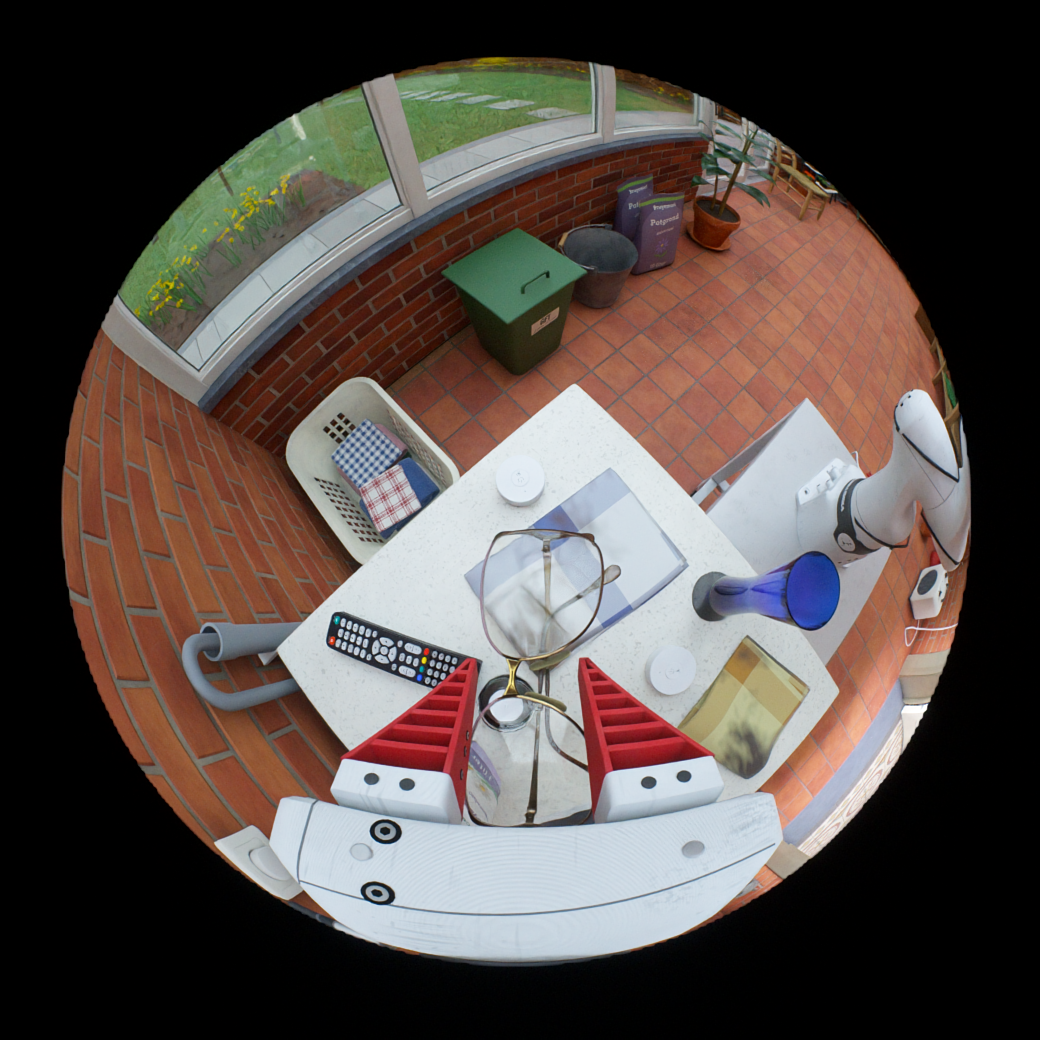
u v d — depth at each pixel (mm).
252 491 892
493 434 1410
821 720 1092
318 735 482
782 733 391
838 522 474
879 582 1183
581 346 1468
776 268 1541
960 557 198
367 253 913
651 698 420
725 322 1467
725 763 380
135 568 337
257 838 198
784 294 1499
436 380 1474
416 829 72
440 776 92
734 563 446
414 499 1188
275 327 881
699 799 82
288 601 707
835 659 1143
